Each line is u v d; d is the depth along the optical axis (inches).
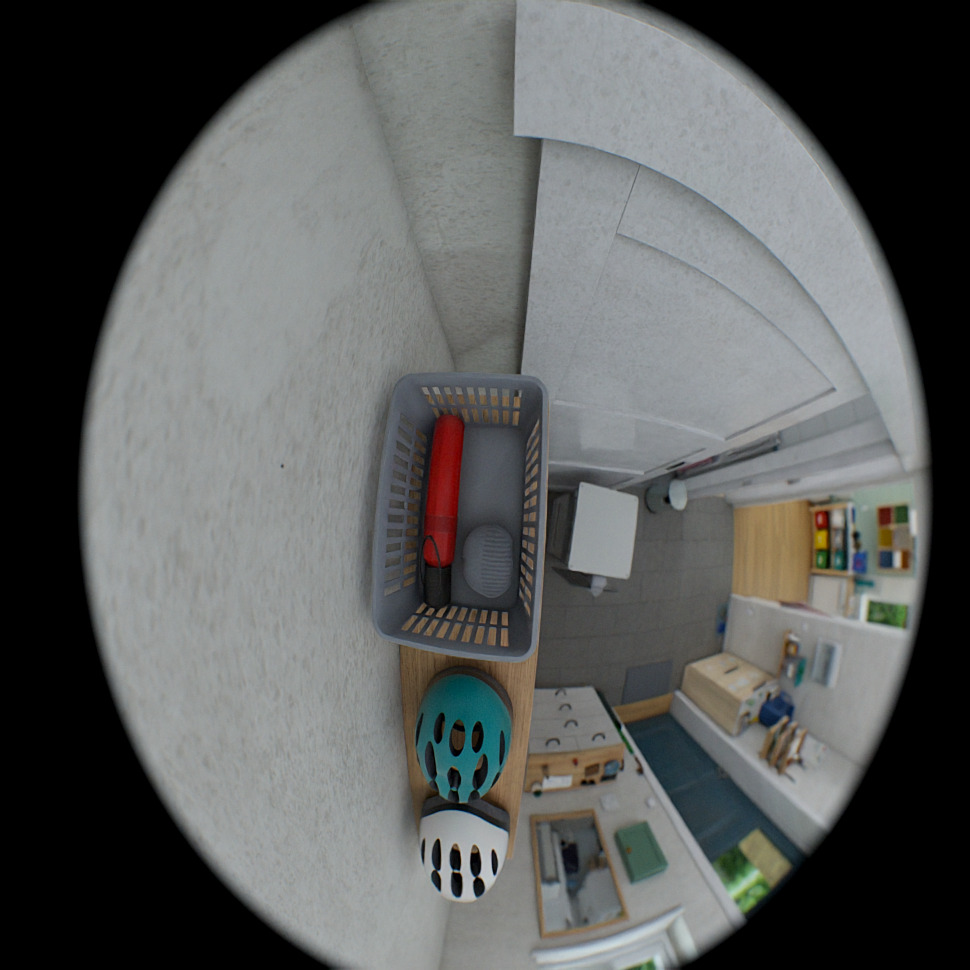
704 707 56.10
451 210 8.37
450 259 11.43
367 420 9.00
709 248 5.83
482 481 13.57
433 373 9.49
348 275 5.79
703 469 66.13
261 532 3.93
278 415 4.29
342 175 3.55
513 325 17.19
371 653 9.32
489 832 8.26
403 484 10.81
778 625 46.83
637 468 46.22
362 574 9.09
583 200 6.15
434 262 11.54
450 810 8.88
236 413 2.95
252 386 3.29
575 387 21.71
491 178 6.83
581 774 41.12
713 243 5.51
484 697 9.72
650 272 8.78
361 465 8.87
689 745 50.22
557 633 78.03
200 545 2.14
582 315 12.67
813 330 5.21
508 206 8.23
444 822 8.16
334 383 6.50
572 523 52.64
